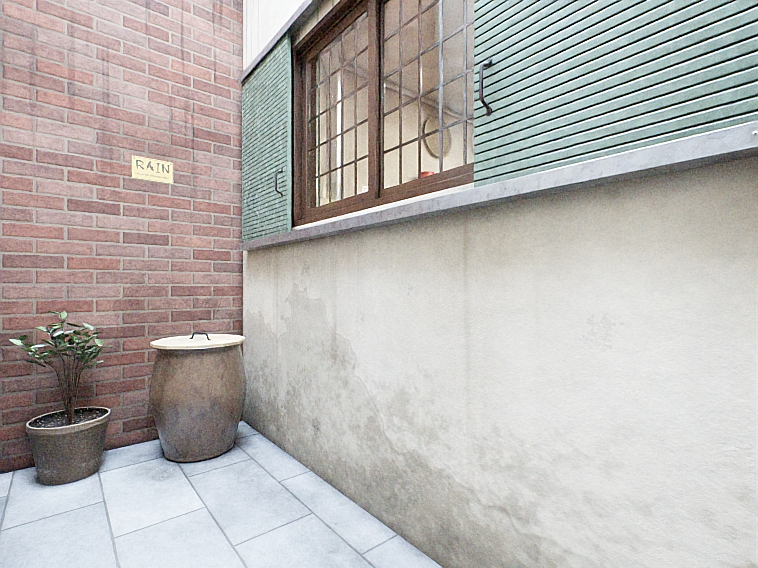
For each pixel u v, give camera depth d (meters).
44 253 1.862
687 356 0.723
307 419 1.827
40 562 1.203
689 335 0.721
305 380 1.843
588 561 0.858
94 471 1.769
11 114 1.789
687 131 0.684
